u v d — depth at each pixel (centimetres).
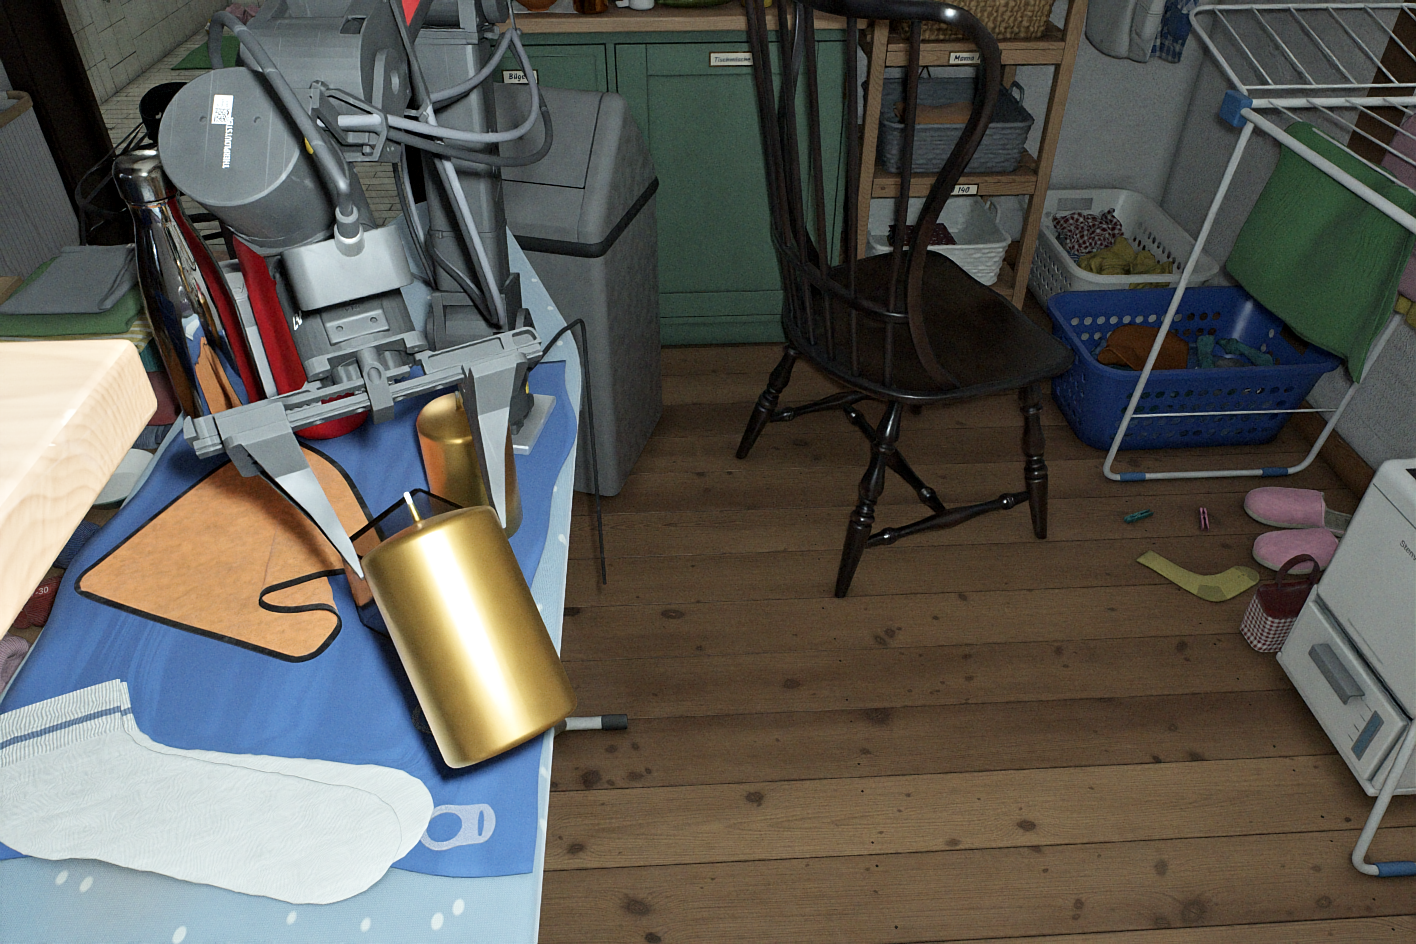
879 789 166.0
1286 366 224.5
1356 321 152.2
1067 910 149.3
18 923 55.0
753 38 173.5
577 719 174.3
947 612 198.3
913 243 158.5
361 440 90.8
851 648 190.8
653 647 190.9
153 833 58.6
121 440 21.8
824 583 204.8
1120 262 270.7
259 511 82.6
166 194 76.6
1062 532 217.5
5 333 109.7
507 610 46.3
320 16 52.1
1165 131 299.1
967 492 228.5
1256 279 168.9
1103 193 306.8
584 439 216.7
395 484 85.7
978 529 218.3
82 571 77.0
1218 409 233.3
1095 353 254.5
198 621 72.7
